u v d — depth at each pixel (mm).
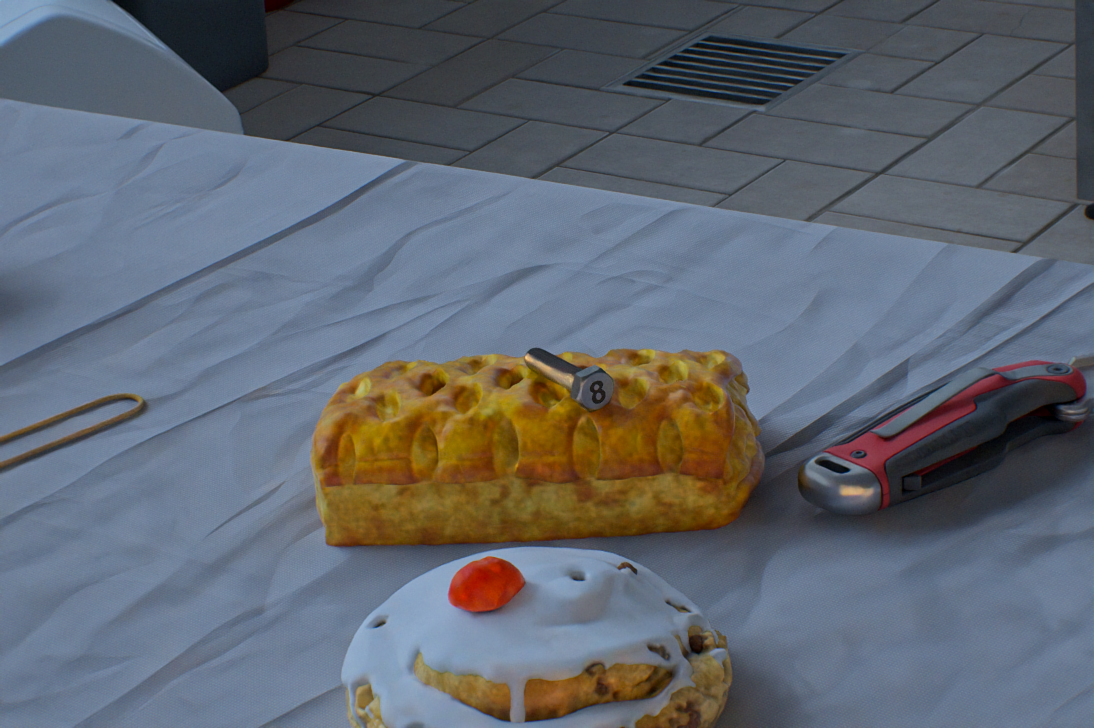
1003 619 841
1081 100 3098
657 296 1083
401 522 913
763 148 3445
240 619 880
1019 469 927
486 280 1112
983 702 800
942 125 3464
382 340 1067
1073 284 1051
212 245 1171
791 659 830
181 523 943
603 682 777
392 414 928
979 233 3145
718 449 900
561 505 906
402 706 783
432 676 787
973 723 791
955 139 3416
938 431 911
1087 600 847
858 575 872
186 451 993
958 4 3890
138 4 3668
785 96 3611
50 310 1121
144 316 1108
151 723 828
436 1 4113
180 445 998
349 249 1153
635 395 926
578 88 3707
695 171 3394
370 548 915
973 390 935
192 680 848
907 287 1066
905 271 1077
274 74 3869
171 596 897
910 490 904
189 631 876
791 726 797
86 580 912
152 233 1189
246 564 913
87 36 2416
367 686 799
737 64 3751
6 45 2392
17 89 2402
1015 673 813
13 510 963
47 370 1068
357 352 1059
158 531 939
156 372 1058
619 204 1162
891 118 3502
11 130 1317
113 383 1052
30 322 1112
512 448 913
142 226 1197
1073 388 939
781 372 1011
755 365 1018
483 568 796
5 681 858
